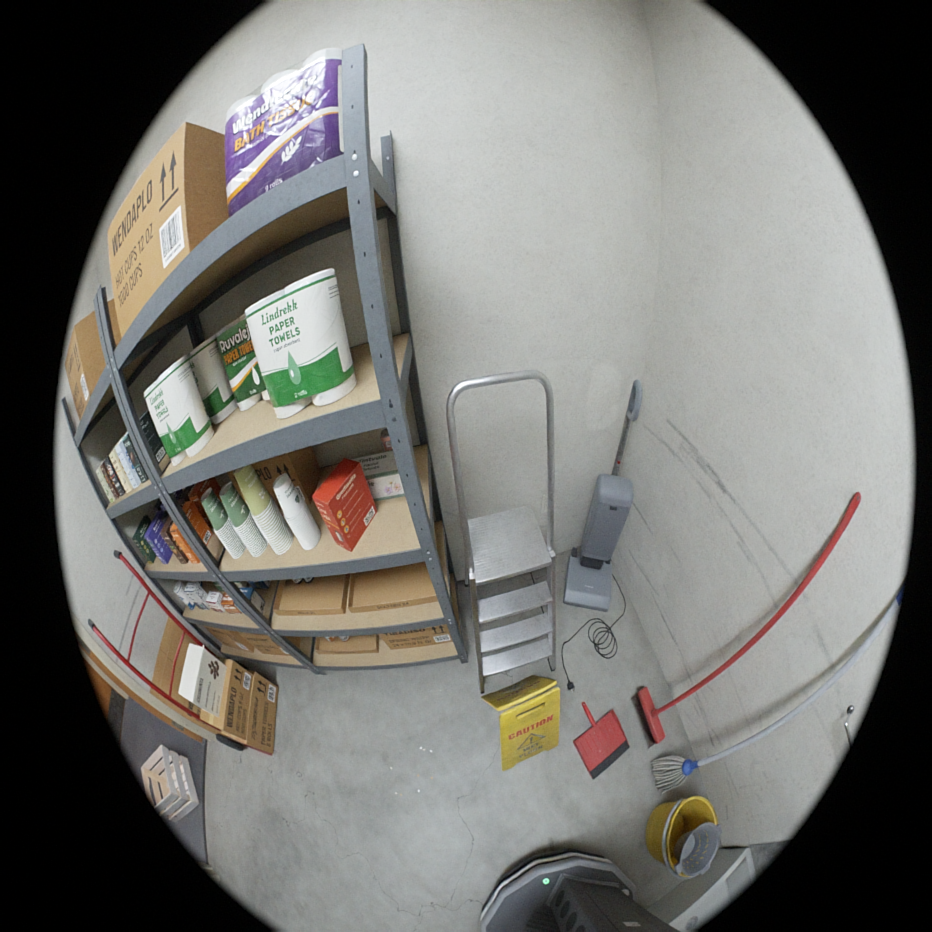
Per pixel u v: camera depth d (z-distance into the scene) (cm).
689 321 75.5
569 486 138.8
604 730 91.6
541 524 149.9
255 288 58.6
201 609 79.3
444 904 34.8
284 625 85.8
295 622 87.7
